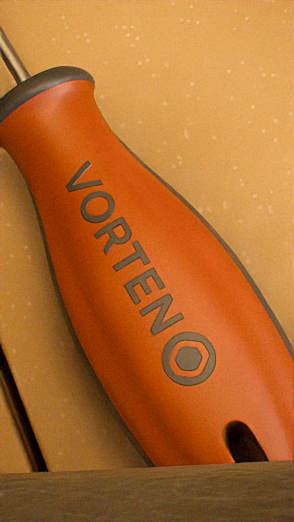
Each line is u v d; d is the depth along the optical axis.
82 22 0.249
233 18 0.246
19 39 0.249
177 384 0.209
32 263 0.241
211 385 0.208
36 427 0.236
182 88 0.245
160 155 0.243
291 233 0.238
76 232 0.218
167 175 0.242
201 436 0.208
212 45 0.246
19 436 0.236
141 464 0.233
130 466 0.233
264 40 0.245
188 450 0.209
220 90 0.244
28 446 0.241
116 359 0.213
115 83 0.246
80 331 0.218
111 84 0.246
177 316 0.210
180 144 0.243
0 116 0.225
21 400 0.238
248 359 0.210
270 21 0.245
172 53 0.246
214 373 0.208
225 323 0.211
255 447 0.231
